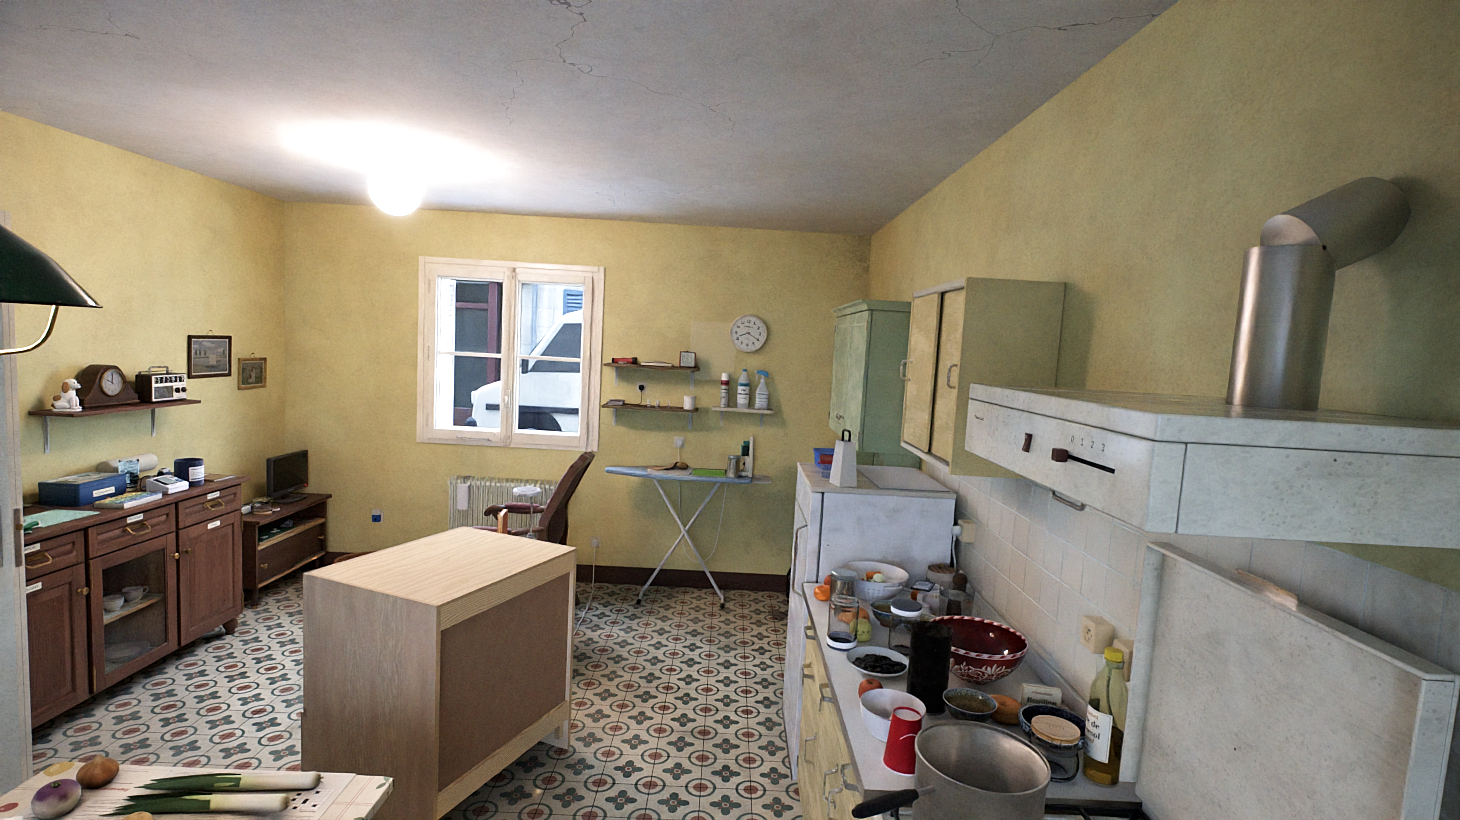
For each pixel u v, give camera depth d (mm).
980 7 1619
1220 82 1391
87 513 3034
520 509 4624
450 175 3720
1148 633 1382
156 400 3658
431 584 2447
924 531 2712
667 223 4860
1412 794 831
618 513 5056
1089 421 899
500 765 2627
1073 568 1863
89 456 3450
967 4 1608
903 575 2521
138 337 3697
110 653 3358
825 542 2712
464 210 4797
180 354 3986
